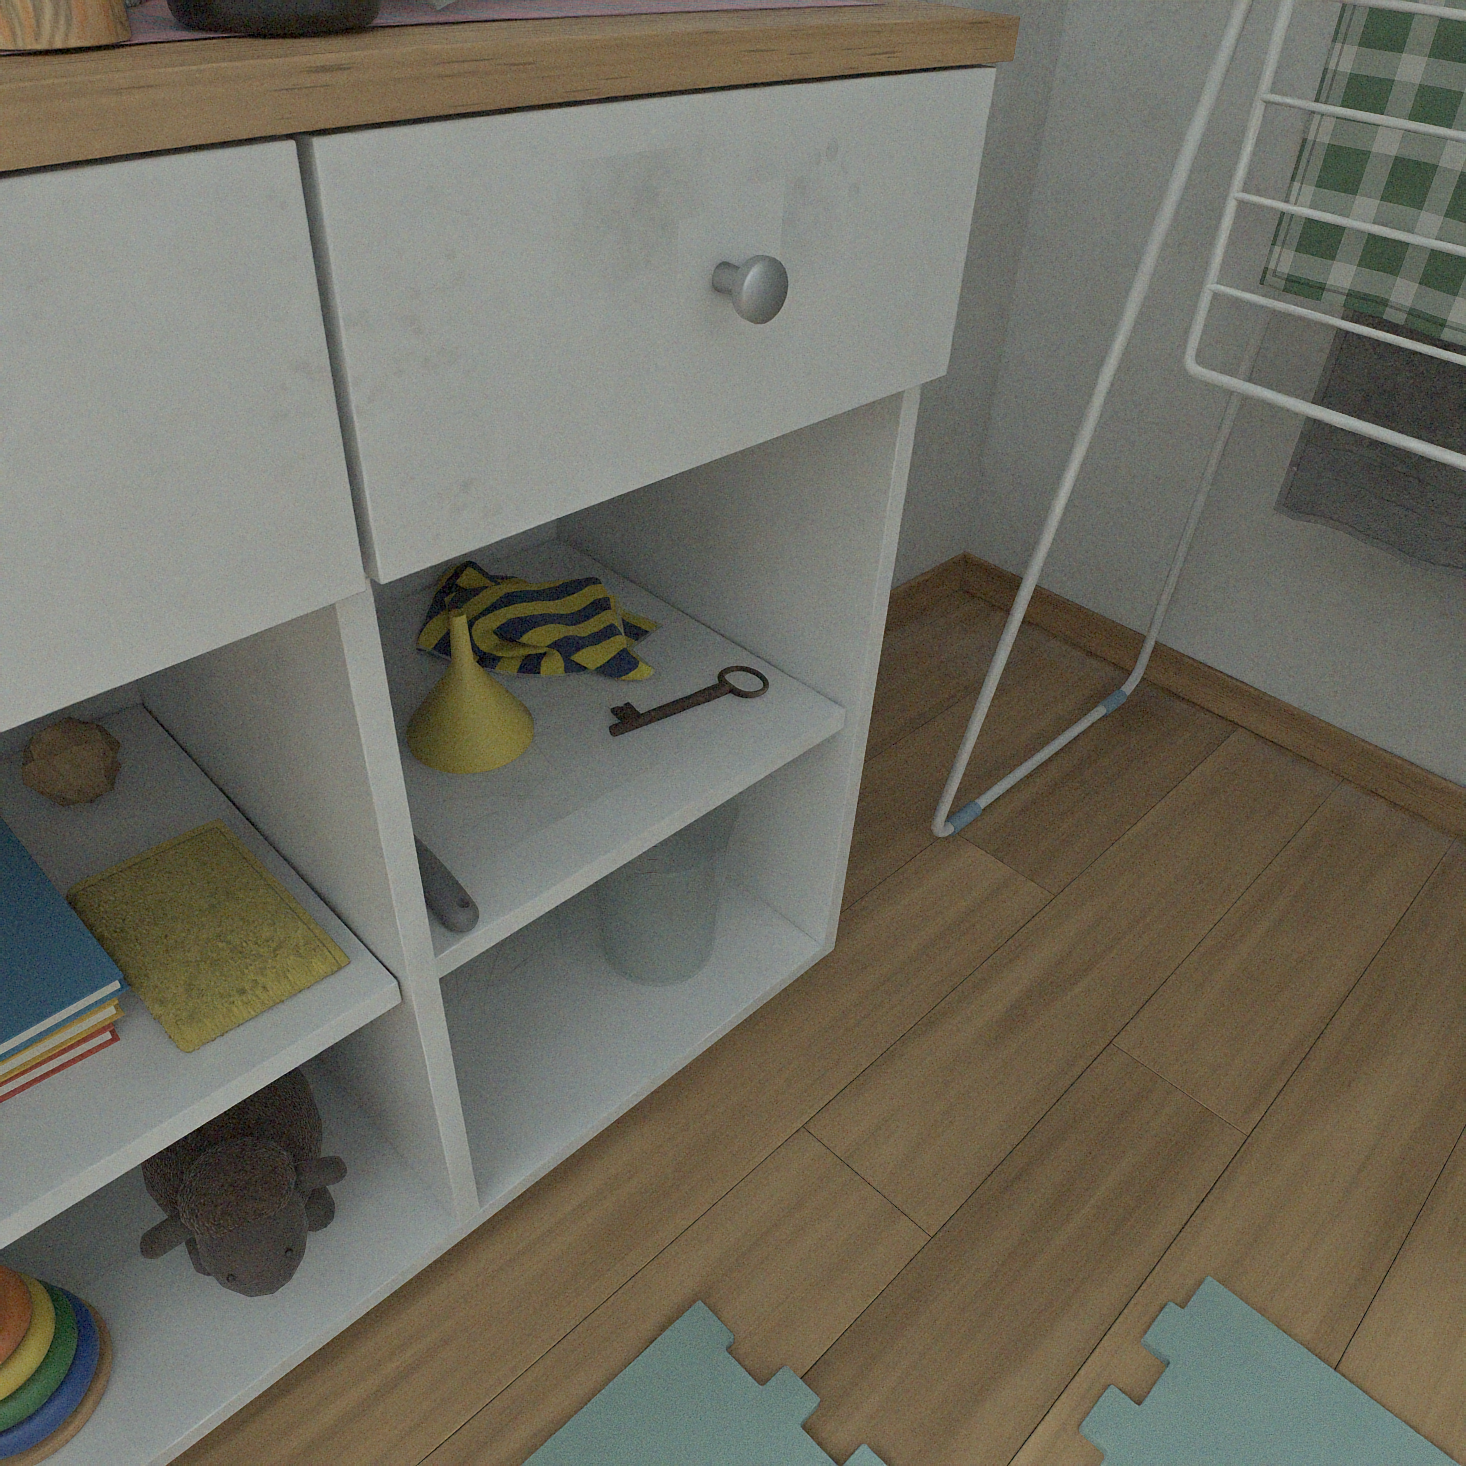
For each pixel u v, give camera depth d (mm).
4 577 356
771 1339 820
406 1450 747
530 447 487
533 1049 918
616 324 489
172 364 363
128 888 660
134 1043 595
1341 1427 775
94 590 380
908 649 1555
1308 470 1101
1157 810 1313
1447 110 714
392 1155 836
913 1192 919
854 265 582
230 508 402
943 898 1184
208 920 645
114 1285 746
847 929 1144
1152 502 1422
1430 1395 803
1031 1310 845
